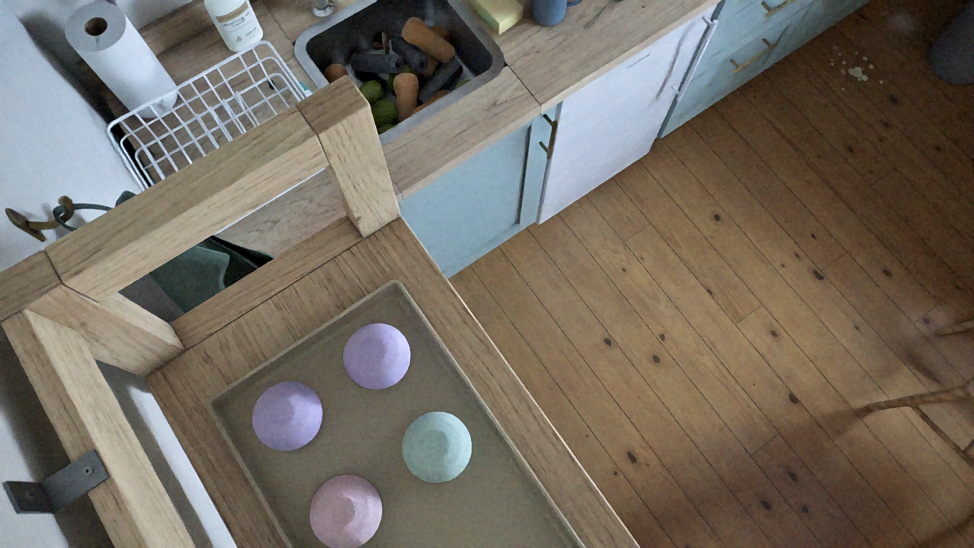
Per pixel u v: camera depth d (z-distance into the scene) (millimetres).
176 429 635
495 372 652
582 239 2406
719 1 1664
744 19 1951
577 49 1582
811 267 2377
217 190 488
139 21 1501
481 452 626
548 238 2407
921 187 2469
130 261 491
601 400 2238
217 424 615
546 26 1600
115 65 1352
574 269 2373
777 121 2547
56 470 456
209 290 885
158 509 459
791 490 2157
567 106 1694
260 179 504
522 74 1562
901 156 2505
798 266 2378
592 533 609
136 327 569
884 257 2389
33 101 1031
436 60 1693
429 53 1659
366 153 562
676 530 2120
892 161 2499
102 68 1354
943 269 2376
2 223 631
